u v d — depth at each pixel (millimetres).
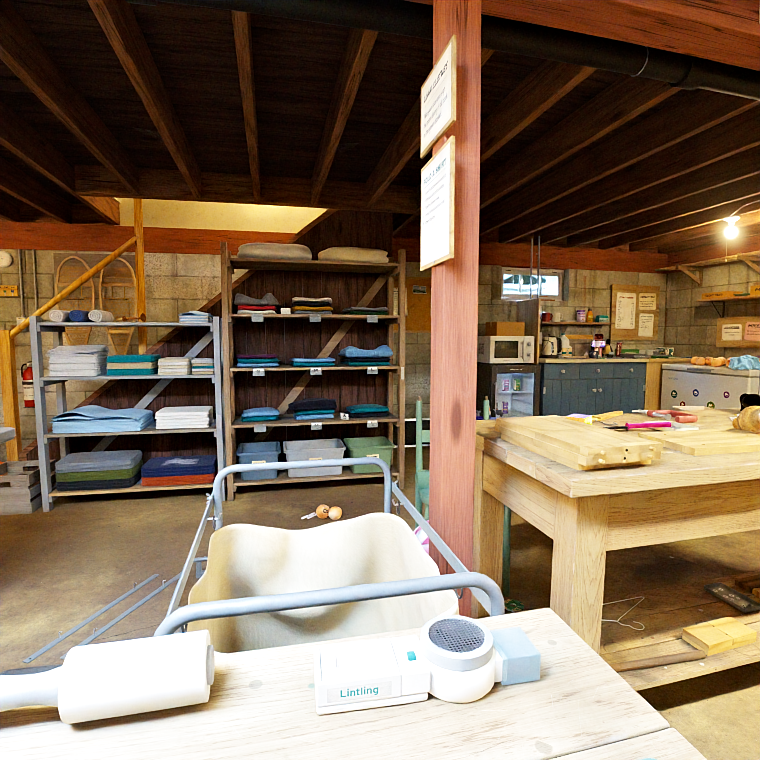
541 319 4764
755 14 1218
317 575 1133
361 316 3311
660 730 343
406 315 4708
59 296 3243
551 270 5181
